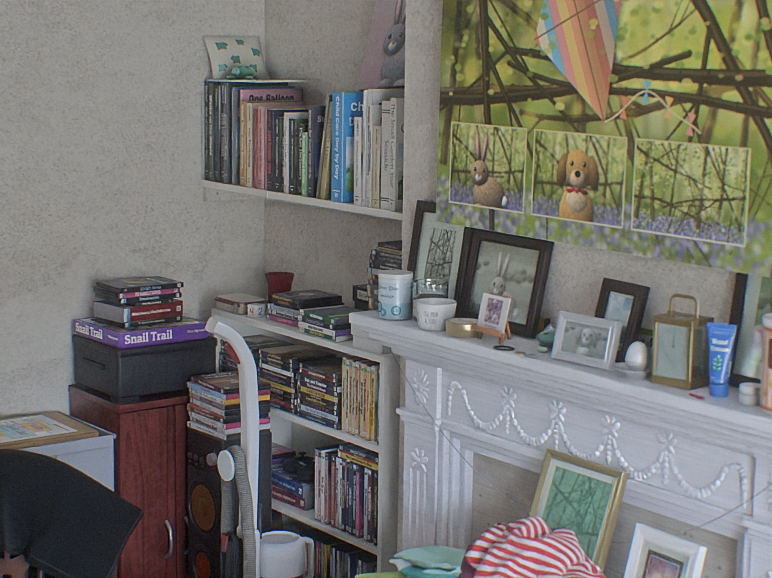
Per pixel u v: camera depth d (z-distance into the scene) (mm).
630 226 3127
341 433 4101
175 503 4409
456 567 3109
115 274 4551
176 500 4405
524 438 3407
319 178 4195
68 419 4290
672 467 3075
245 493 3853
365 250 4427
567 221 3266
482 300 3374
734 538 3001
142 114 4534
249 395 3871
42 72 4340
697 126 2975
